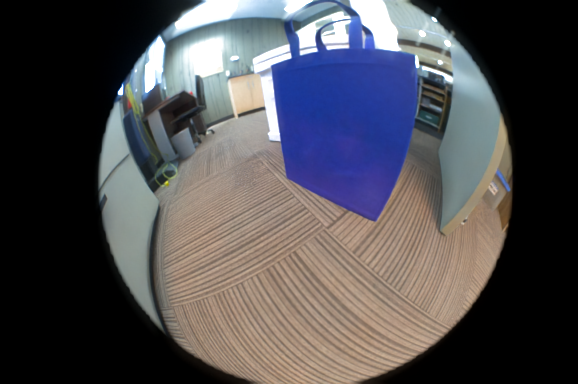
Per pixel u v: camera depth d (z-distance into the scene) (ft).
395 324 0.301
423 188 1.254
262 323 0.444
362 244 0.890
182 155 2.761
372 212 0.990
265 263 0.826
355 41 0.370
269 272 0.770
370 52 0.376
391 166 0.693
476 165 0.355
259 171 1.790
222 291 0.593
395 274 0.631
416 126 3.870
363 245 0.881
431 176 1.417
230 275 0.716
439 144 2.544
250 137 3.111
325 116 0.811
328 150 0.963
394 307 0.425
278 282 0.711
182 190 1.595
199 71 3.980
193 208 1.273
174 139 2.311
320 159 1.067
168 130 3.198
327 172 1.091
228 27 2.673
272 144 2.527
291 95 0.866
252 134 3.308
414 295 0.430
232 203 1.331
